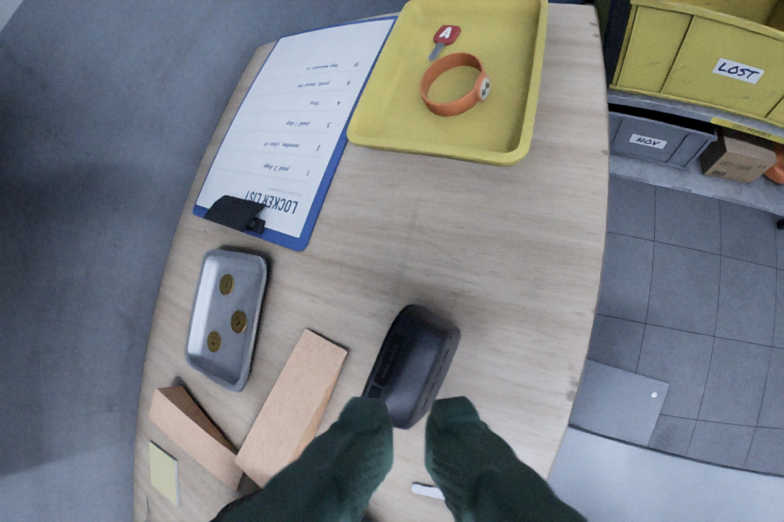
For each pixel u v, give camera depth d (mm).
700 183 727
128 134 310
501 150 237
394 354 158
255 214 313
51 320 248
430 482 197
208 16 357
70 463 249
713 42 320
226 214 326
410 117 280
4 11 123
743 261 698
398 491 204
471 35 278
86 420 283
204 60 378
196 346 315
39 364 231
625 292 887
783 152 518
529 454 177
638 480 199
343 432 94
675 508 169
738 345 649
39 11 158
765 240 661
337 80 334
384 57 280
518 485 61
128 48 273
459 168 252
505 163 209
